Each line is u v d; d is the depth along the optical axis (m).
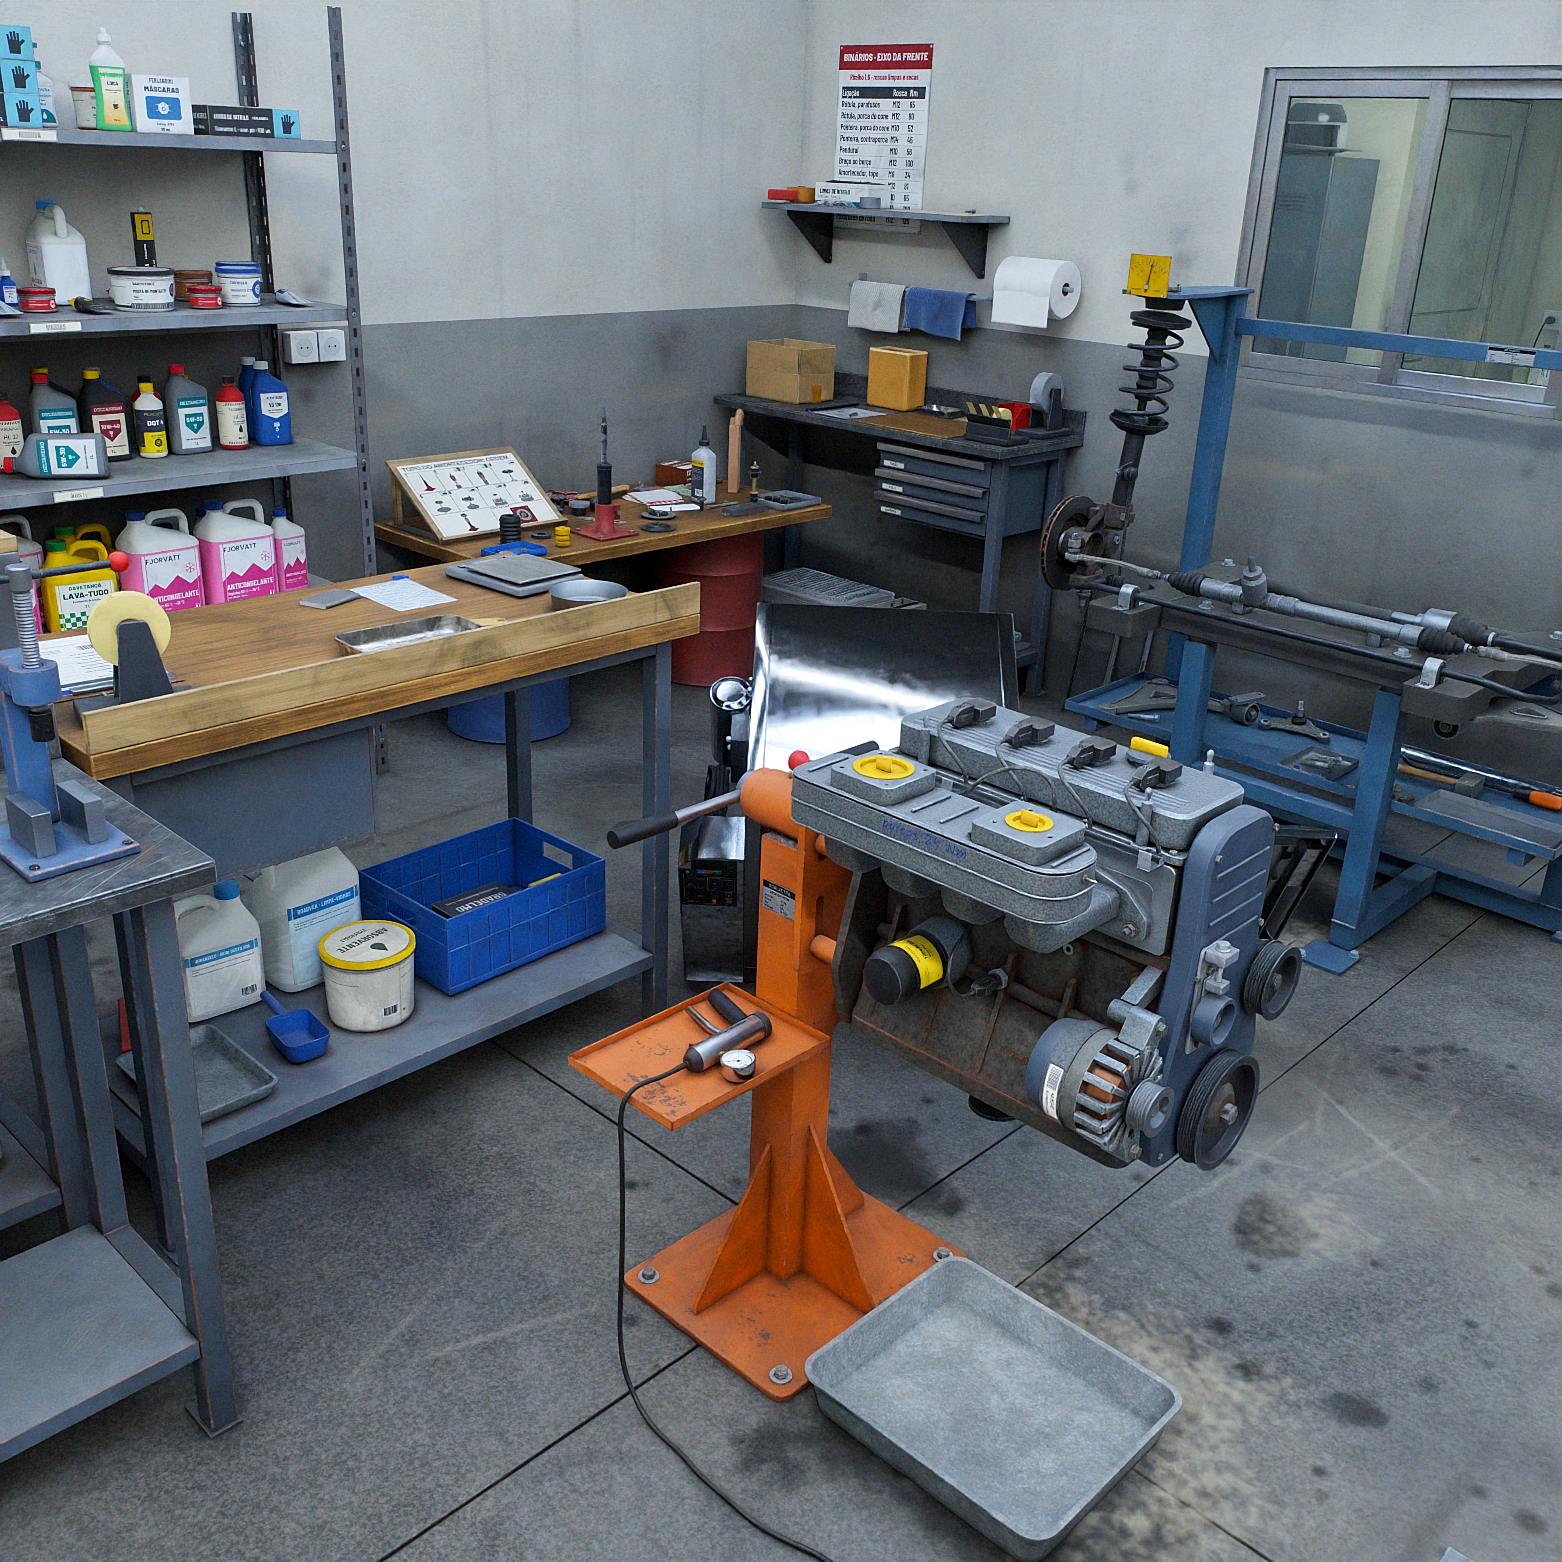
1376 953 3.641
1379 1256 2.611
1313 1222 2.689
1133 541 4.976
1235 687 4.849
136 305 3.641
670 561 5.140
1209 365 4.026
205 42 3.942
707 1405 2.237
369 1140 2.797
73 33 3.714
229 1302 2.394
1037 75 4.803
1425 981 3.522
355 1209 2.615
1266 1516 2.093
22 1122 2.525
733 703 3.050
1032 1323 2.362
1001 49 4.869
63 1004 2.133
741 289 5.527
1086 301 4.879
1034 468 4.983
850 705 2.924
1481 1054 3.235
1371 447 4.358
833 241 5.537
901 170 5.251
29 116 3.352
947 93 5.049
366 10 4.224
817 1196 2.420
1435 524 4.286
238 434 4.071
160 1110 1.961
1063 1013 1.869
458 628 2.688
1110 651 5.142
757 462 5.843
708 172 5.260
